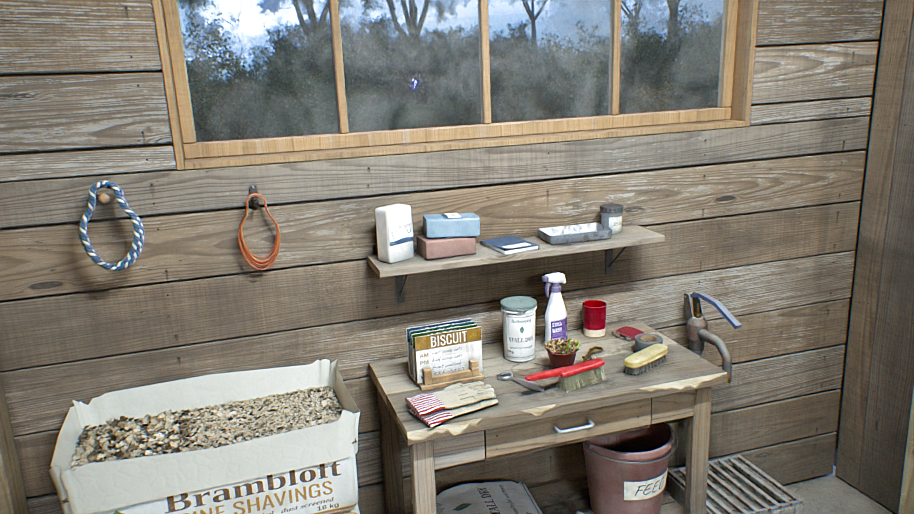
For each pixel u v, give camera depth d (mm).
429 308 2494
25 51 1962
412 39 26881
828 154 2870
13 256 2066
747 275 2880
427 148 2359
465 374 2280
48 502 2254
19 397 2158
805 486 3216
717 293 2856
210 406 2289
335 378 2379
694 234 2759
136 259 2090
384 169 2333
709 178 2721
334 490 2063
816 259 2968
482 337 2582
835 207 2935
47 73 2008
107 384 2224
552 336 2497
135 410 2230
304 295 2348
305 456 2002
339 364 2439
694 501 2425
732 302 2888
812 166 2853
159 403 2249
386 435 2500
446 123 13243
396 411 2116
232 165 2186
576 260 2628
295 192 2264
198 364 2294
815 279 2991
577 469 2846
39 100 1999
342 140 2346
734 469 2748
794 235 2906
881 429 3013
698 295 2689
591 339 2588
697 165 2717
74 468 1969
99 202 2101
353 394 2482
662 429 2574
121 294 2177
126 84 2053
